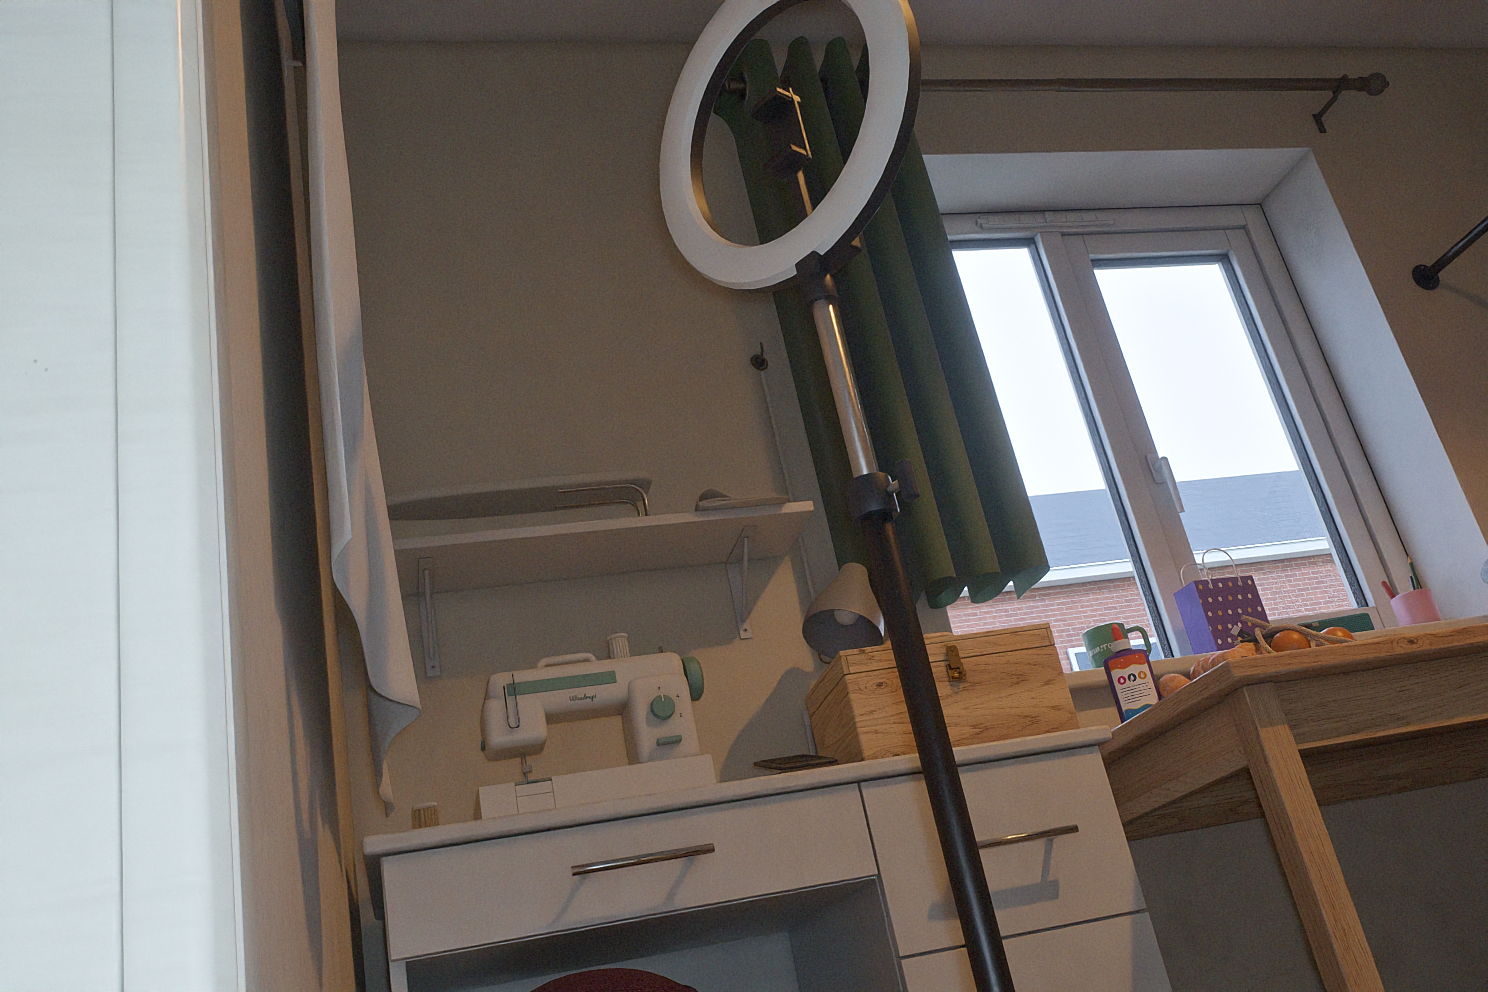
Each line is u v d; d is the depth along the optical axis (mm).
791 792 1686
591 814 1601
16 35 341
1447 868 2403
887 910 1645
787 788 1668
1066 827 1689
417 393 2368
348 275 995
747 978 2023
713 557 2316
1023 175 3010
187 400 313
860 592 2134
